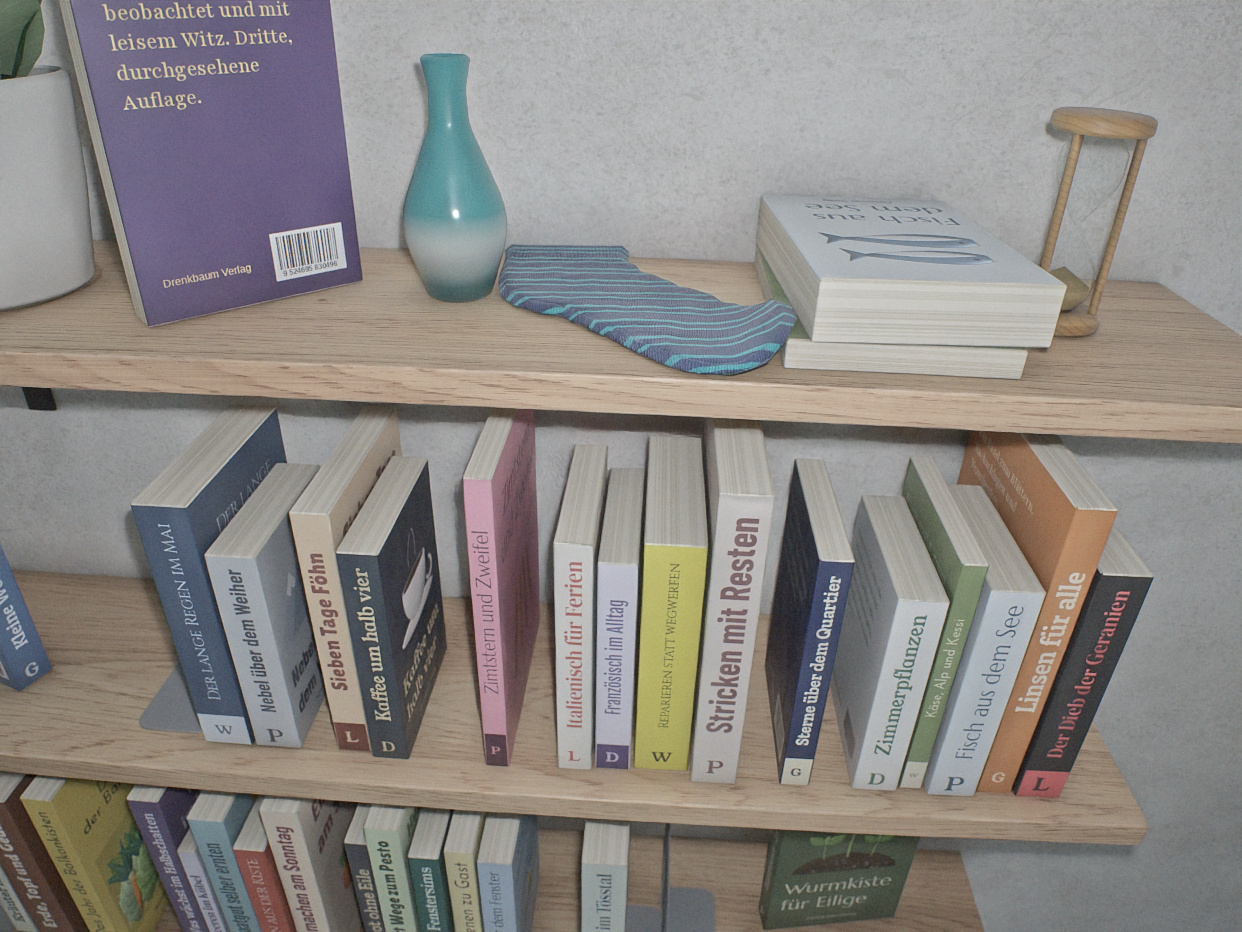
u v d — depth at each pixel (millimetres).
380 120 592
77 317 499
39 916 781
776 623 677
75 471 755
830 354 450
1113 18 534
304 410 711
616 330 478
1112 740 853
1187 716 832
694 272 600
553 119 586
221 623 580
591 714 602
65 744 633
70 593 788
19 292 501
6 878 756
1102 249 609
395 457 645
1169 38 538
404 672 611
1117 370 468
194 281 489
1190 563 740
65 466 753
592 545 528
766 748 652
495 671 582
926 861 937
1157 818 909
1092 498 502
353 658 591
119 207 449
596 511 559
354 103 587
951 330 440
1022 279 434
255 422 628
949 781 608
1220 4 526
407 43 566
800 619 573
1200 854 936
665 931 744
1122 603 524
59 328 483
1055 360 478
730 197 606
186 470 566
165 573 556
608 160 598
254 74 467
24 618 666
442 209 493
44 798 683
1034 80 556
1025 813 603
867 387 438
